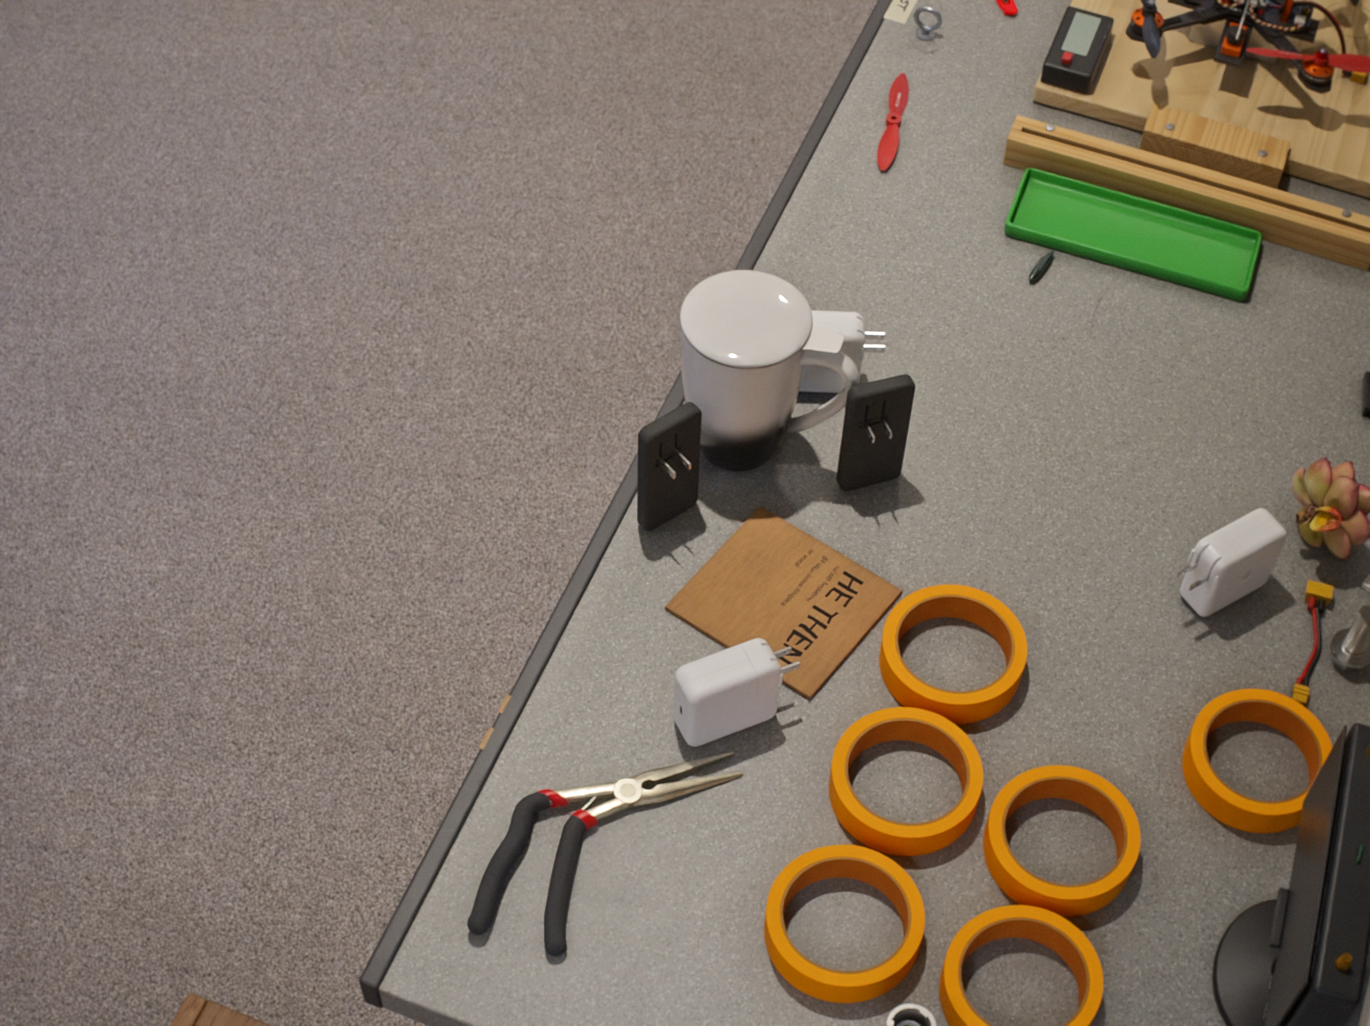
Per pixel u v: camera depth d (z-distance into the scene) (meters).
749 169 2.766
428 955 1.234
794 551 1.421
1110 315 1.571
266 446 2.455
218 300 2.603
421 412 2.492
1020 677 1.345
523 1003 1.216
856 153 1.678
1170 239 1.619
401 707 2.232
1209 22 1.699
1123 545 1.434
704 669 1.288
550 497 2.414
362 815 2.149
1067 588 1.411
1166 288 1.590
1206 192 1.616
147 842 2.123
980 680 1.363
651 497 1.401
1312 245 1.611
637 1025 1.208
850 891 1.266
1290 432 1.502
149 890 2.088
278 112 2.827
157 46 2.916
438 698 2.241
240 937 2.058
